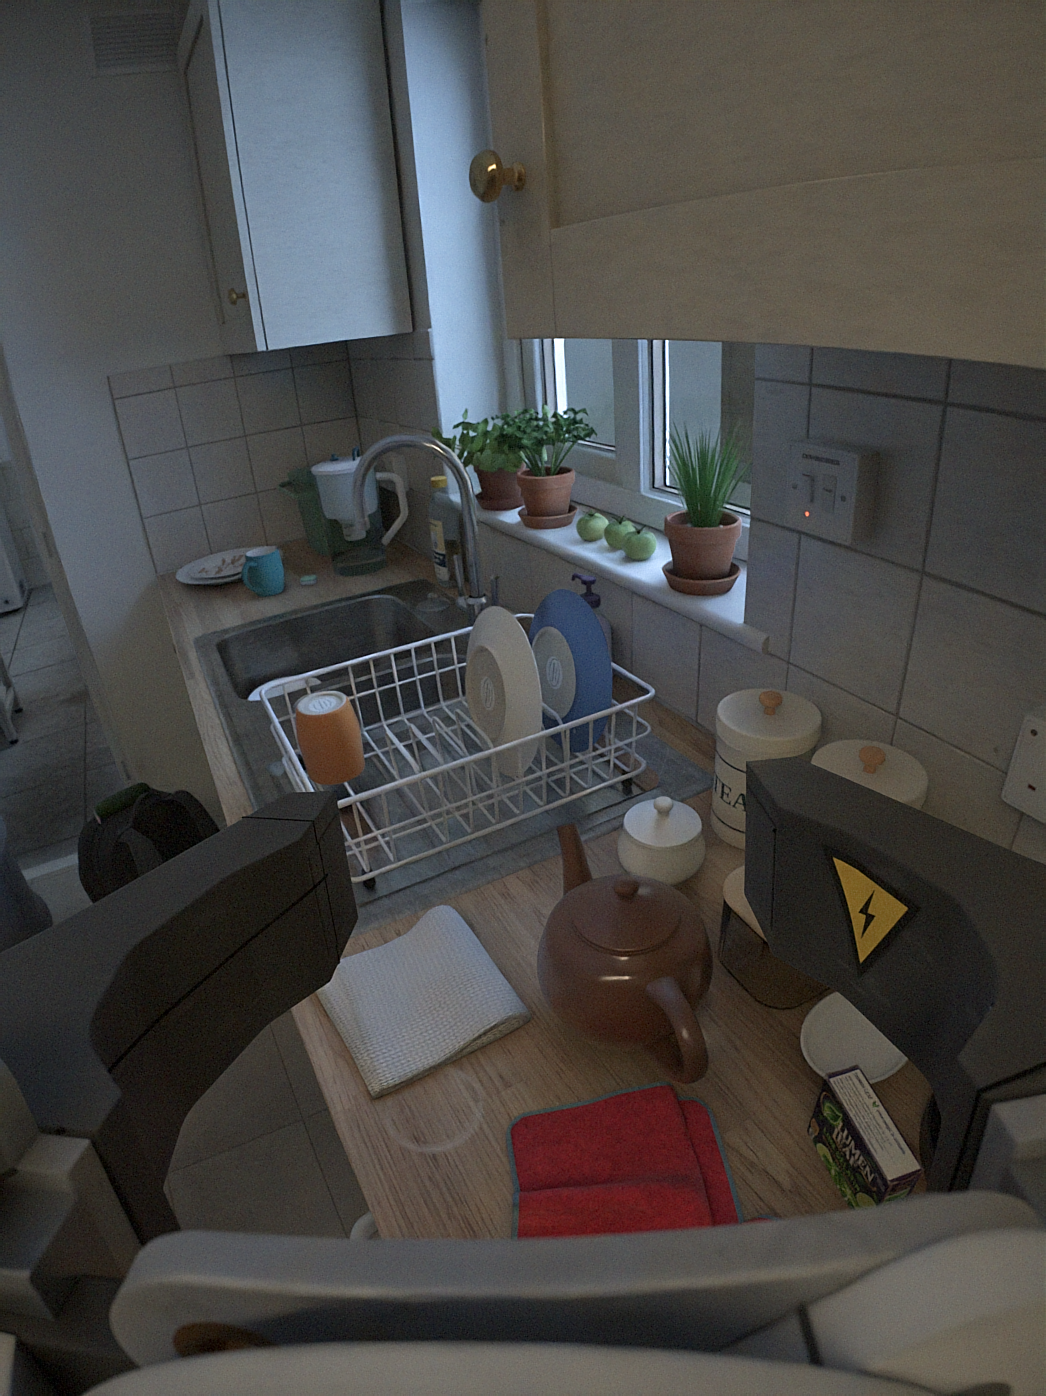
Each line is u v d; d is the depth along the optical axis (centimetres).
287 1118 148.2
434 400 147.0
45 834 243.0
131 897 9.4
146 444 171.7
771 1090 53.8
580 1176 49.0
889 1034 9.0
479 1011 60.5
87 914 8.9
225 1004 9.7
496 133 44.9
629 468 123.5
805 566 76.0
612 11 33.1
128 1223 5.6
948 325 24.4
